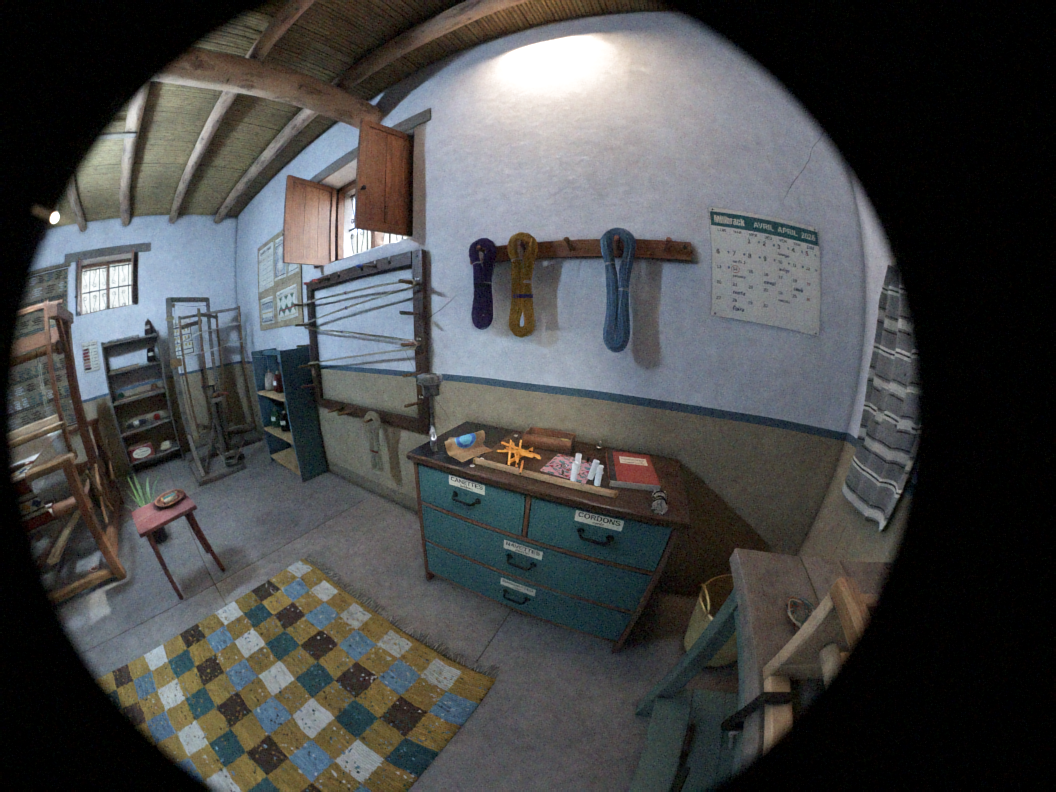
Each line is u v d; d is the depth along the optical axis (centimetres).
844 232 36.5
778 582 32.1
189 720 39.0
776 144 40.9
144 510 94.4
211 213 230.7
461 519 111.3
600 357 108.8
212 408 215.3
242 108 96.0
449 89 101.0
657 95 59.4
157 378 227.1
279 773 35.7
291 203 153.4
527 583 101.8
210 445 216.3
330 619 106.6
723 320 79.0
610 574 81.8
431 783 43.8
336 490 216.9
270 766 37.0
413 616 113.8
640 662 79.9
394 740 58.0
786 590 29.5
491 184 110.4
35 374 87.8
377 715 66.7
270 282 231.5
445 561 123.3
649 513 70.3
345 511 191.2
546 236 106.1
